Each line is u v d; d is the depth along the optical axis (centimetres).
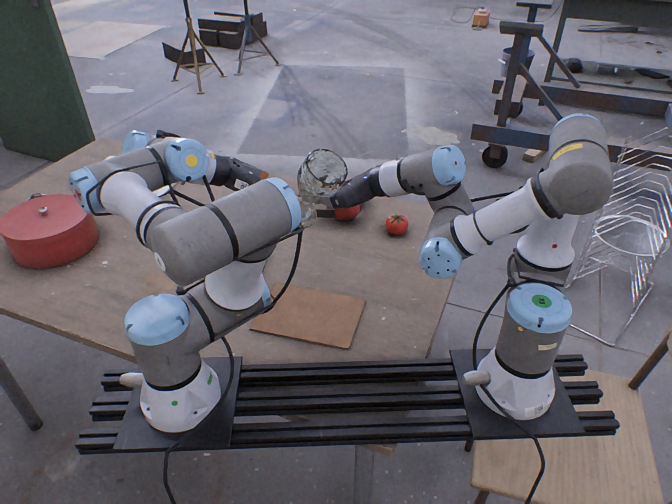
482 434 80.1
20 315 106.8
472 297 218.6
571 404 84.5
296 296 110.2
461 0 680.2
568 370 93.1
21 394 158.6
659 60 475.5
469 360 92.0
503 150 301.3
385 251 123.6
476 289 222.7
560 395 85.9
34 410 165.5
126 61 476.8
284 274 116.8
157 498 150.0
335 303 108.5
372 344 99.9
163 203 60.2
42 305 108.9
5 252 123.6
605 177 60.5
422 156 80.5
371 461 98.3
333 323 103.8
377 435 81.1
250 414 86.5
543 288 76.7
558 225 76.0
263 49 506.0
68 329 103.3
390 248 124.6
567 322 72.5
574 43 520.1
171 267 54.7
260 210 59.3
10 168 311.3
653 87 357.7
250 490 151.9
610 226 220.2
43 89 281.8
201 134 349.3
